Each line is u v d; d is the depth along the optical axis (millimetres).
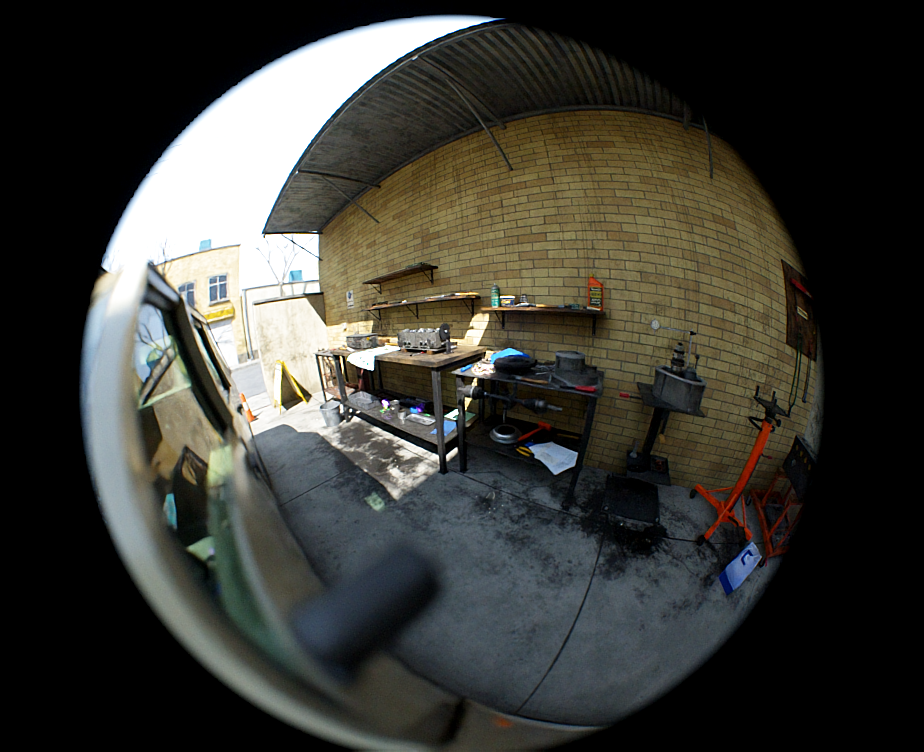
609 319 1248
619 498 1205
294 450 1982
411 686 128
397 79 445
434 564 139
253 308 2599
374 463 1844
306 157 1066
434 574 134
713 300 708
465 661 462
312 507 1303
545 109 734
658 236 828
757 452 409
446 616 687
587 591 687
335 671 60
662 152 442
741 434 684
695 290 786
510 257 1526
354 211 2417
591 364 1415
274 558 232
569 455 1328
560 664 363
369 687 79
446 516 1302
